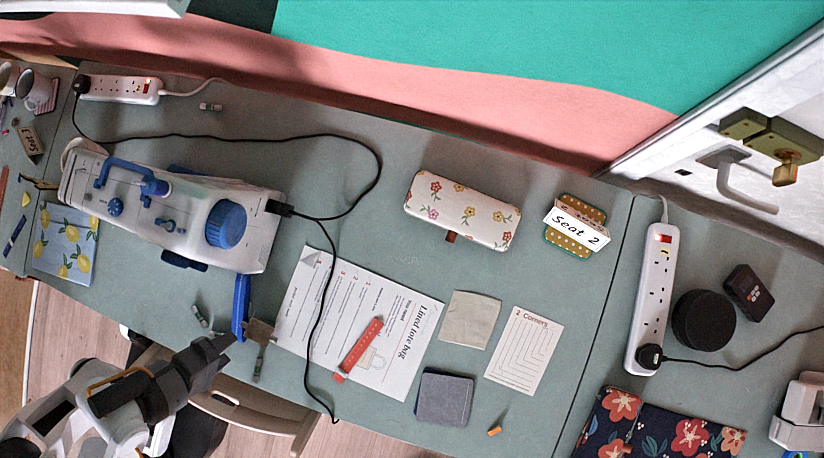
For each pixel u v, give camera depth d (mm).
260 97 896
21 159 984
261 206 764
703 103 444
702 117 451
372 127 865
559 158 899
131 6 353
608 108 576
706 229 782
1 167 996
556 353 809
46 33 895
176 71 1056
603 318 801
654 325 756
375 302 851
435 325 836
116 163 601
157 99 911
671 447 771
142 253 918
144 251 917
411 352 840
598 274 806
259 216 768
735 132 448
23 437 879
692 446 764
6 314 1830
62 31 858
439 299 839
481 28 479
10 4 377
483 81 634
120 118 940
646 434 779
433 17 486
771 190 616
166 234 592
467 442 822
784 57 287
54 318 1780
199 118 912
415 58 623
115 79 910
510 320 821
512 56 525
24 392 1798
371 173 862
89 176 619
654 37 373
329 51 683
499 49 517
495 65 566
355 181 865
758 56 322
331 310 860
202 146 908
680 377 777
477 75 618
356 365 851
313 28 606
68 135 961
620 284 800
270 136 890
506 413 816
